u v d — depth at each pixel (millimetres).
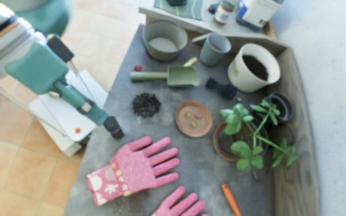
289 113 412
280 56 515
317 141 352
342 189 264
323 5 402
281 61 505
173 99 445
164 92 448
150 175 339
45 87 161
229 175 393
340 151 292
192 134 407
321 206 294
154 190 341
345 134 290
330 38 370
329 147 318
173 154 371
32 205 870
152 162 352
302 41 469
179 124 412
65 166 1012
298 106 400
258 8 527
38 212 864
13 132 1006
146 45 463
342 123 303
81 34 1476
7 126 1009
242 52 506
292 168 368
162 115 418
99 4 1701
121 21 1664
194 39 558
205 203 353
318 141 350
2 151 940
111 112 389
